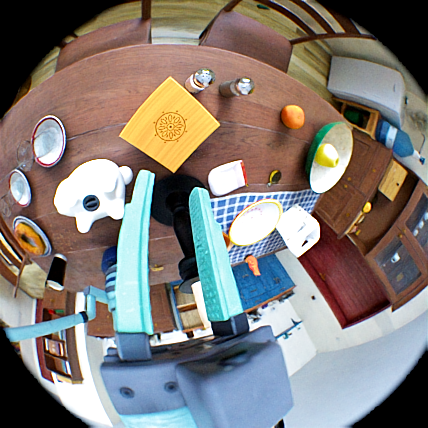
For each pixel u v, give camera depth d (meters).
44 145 0.111
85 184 0.155
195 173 0.333
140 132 0.151
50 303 0.919
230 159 0.339
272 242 0.755
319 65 0.579
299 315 2.243
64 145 0.139
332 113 0.306
